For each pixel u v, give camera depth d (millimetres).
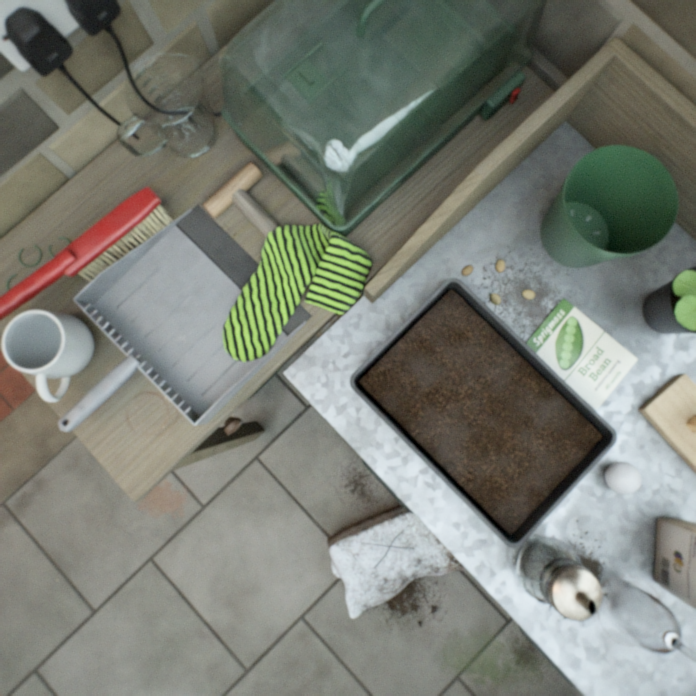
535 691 1463
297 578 1502
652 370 697
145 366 672
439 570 1383
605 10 612
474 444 648
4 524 1522
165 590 1498
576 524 671
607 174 655
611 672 649
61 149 692
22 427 1554
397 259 638
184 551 1512
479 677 1467
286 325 698
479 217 724
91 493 1533
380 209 726
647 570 664
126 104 711
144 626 1486
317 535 1517
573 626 656
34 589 1499
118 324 702
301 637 1481
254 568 1506
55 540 1516
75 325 643
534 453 647
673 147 635
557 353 694
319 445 1550
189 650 1477
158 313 704
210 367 694
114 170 734
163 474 681
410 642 1480
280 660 1474
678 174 659
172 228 718
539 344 697
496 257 717
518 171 733
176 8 660
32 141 649
